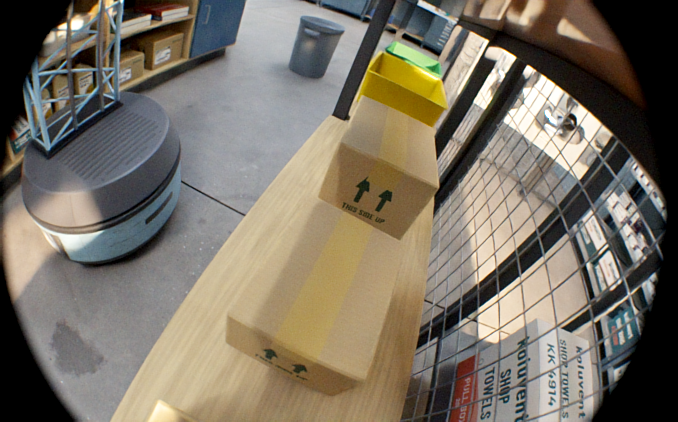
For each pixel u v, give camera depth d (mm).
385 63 1220
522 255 464
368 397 359
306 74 2073
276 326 287
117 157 631
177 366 304
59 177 515
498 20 356
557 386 335
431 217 684
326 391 336
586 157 1440
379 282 369
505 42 509
